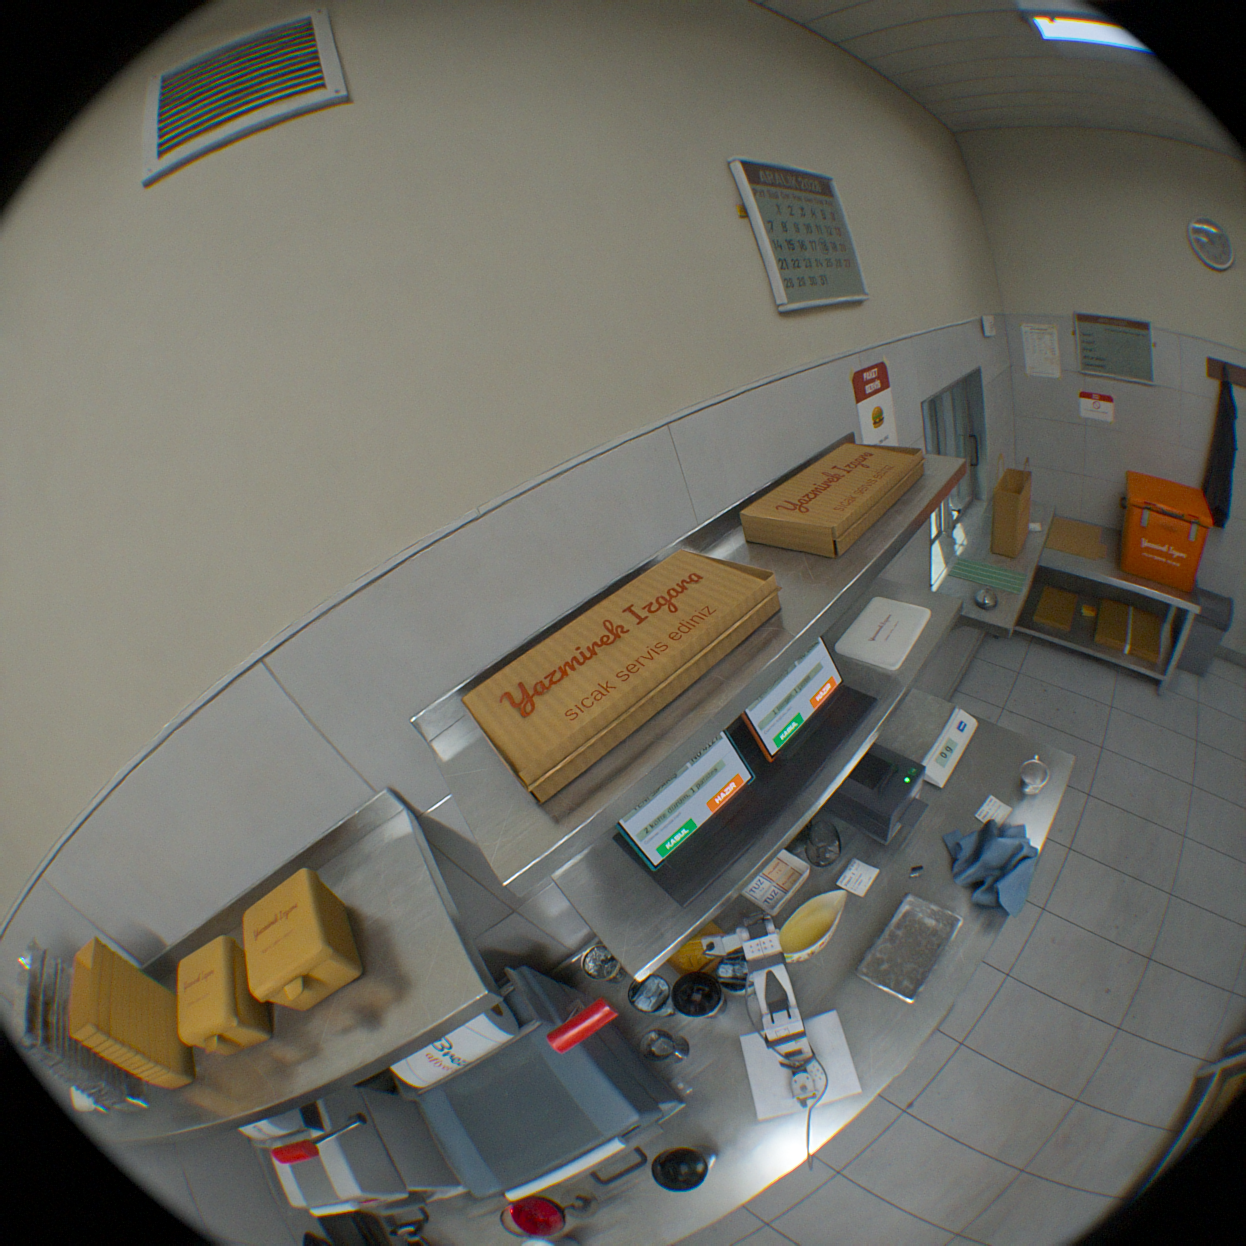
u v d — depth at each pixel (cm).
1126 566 144.0
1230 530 102.2
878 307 88.1
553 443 53.9
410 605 48.8
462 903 63.2
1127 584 141.4
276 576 38.6
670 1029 67.5
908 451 71.5
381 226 32.6
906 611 91.4
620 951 54.1
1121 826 112.7
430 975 31.9
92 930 21.1
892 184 82.1
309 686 43.3
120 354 19.6
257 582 37.3
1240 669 111.9
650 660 47.1
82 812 23.4
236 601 36.2
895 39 42.3
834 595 51.5
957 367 125.9
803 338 74.9
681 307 58.2
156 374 23.6
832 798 93.3
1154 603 164.6
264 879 40.8
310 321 32.7
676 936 54.0
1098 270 103.1
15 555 15.2
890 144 77.9
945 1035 90.6
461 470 48.2
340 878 43.9
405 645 49.5
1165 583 126.8
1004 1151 39.6
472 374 45.4
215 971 25.1
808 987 67.2
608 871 66.0
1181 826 91.6
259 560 37.0
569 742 39.4
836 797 91.6
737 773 67.4
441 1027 27.9
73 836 21.9
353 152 26.0
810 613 50.3
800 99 55.7
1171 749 119.1
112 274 14.3
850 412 89.4
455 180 34.6
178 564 31.1
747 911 85.5
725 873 60.2
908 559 126.1
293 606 40.5
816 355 78.3
